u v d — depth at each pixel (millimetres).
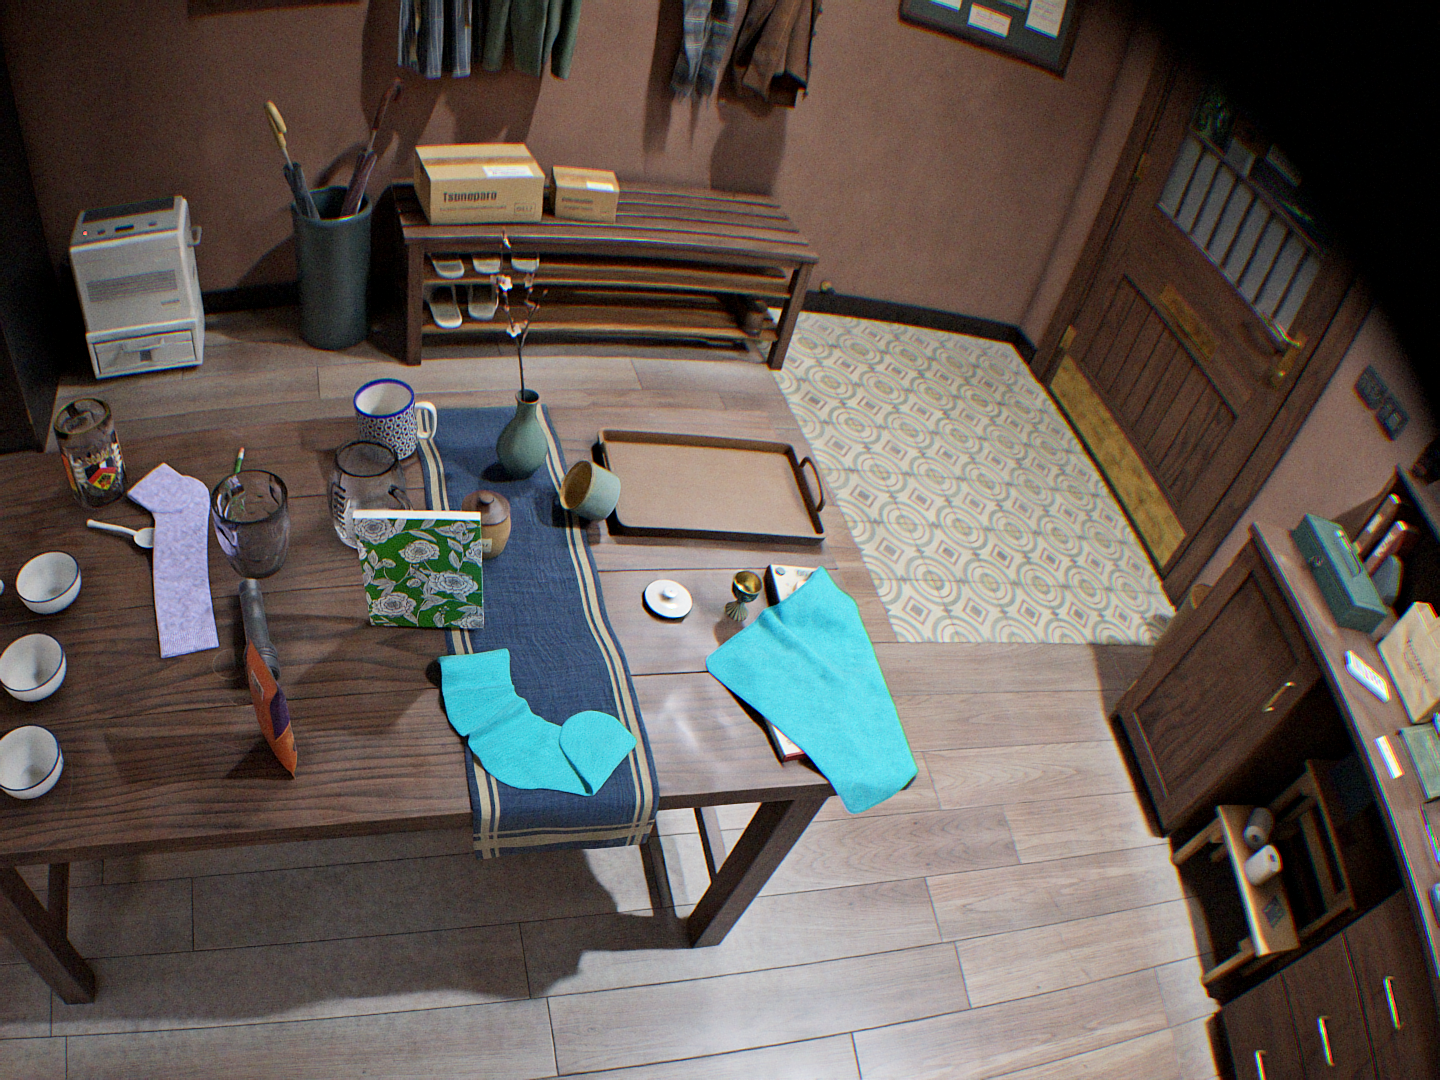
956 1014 1891
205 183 2408
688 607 1383
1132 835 2071
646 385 2686
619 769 1278
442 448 1528
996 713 2215
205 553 1430
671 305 2698
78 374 2723
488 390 2658
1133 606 2401
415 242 2312
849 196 2477
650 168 2443
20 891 1522
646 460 1518
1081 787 2128
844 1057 1860
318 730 1304
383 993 1928
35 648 1331
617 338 2786
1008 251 2578
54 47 1910
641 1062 1866
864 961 1946
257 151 2333
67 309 2733
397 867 2038
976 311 2847
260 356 2731
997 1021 1881
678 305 2700
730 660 1349
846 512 2487
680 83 2120
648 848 2056
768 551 1447
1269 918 1698
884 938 1967
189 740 1299
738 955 1956
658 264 2529
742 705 1325
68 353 2774
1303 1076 1470
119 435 2590
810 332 2861
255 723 1309
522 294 2696
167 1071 1860
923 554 2433
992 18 1744
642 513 1466
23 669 1333
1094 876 2024
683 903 2004
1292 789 1694
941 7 1761
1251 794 1884
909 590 2374
